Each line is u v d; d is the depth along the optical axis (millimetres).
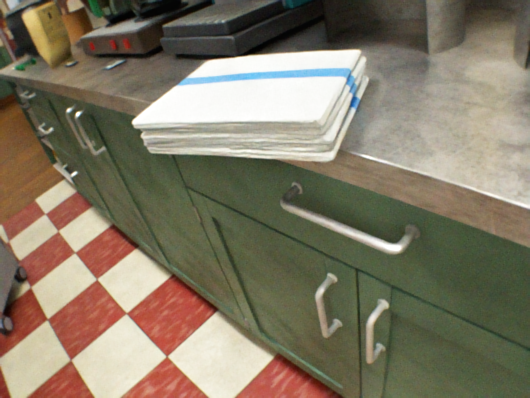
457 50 494
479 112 351
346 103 373
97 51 1055
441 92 401
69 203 2260
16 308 1600
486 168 283
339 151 358
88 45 1080
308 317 729
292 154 354
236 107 379
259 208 587
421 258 388
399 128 360
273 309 846
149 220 1176
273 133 354
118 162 1046
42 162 2945
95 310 1491
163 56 836
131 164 962
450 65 456
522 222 248
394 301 472
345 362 720
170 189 853
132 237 1551
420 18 647
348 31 664
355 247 466
